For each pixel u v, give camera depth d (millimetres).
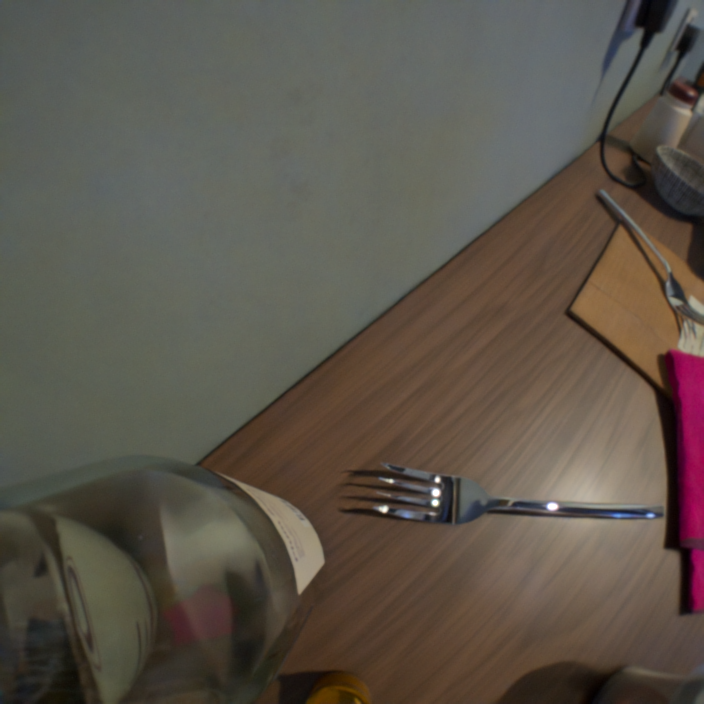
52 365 84
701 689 93
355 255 162
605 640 122
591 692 109
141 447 143
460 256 247
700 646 105
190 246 96
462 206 206
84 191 63
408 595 148
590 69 192
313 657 135
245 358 157
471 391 197
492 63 121
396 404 196
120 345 100
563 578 142
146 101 58
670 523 145
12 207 52
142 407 127
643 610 125
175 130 68
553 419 185
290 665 133
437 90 115
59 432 101
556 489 166
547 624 132
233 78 67
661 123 278
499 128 168
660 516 144
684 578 128
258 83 73
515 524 159
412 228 182
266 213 107
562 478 168
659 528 145
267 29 62
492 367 203
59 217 62
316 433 191
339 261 157
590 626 127
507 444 180
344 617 144
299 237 127
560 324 215
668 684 100
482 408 192
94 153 59
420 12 81
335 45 76
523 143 203
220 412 174
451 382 200
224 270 112
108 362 100
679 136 276
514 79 141
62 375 89
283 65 73
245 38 61
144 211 77
